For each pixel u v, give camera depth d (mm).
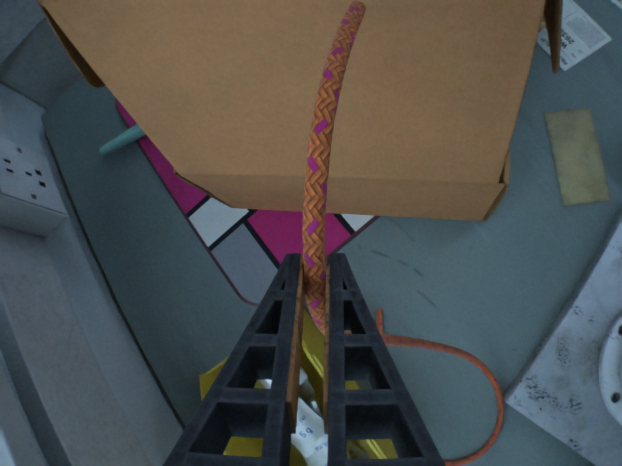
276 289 103
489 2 146
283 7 166
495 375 340
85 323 398
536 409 310
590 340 309
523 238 356
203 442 72
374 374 88
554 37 166
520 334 341
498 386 326
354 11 118
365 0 157
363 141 242
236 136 258
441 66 181
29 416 259
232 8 170
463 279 362
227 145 269
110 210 466
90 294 437
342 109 219
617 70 360
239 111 235
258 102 226
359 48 181
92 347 384
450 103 202
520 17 149
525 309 344
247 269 407
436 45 171
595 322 311
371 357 88
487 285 356
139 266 442
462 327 355
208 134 261
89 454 263
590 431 294
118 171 475
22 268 327
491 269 358
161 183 456
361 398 76
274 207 398
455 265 366
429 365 355
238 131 253
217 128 254
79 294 419
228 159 284
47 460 250
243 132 254
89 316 411
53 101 603
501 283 354
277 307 102
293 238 402
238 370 84
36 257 354
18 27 446
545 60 381
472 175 254
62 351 311
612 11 372
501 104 195
